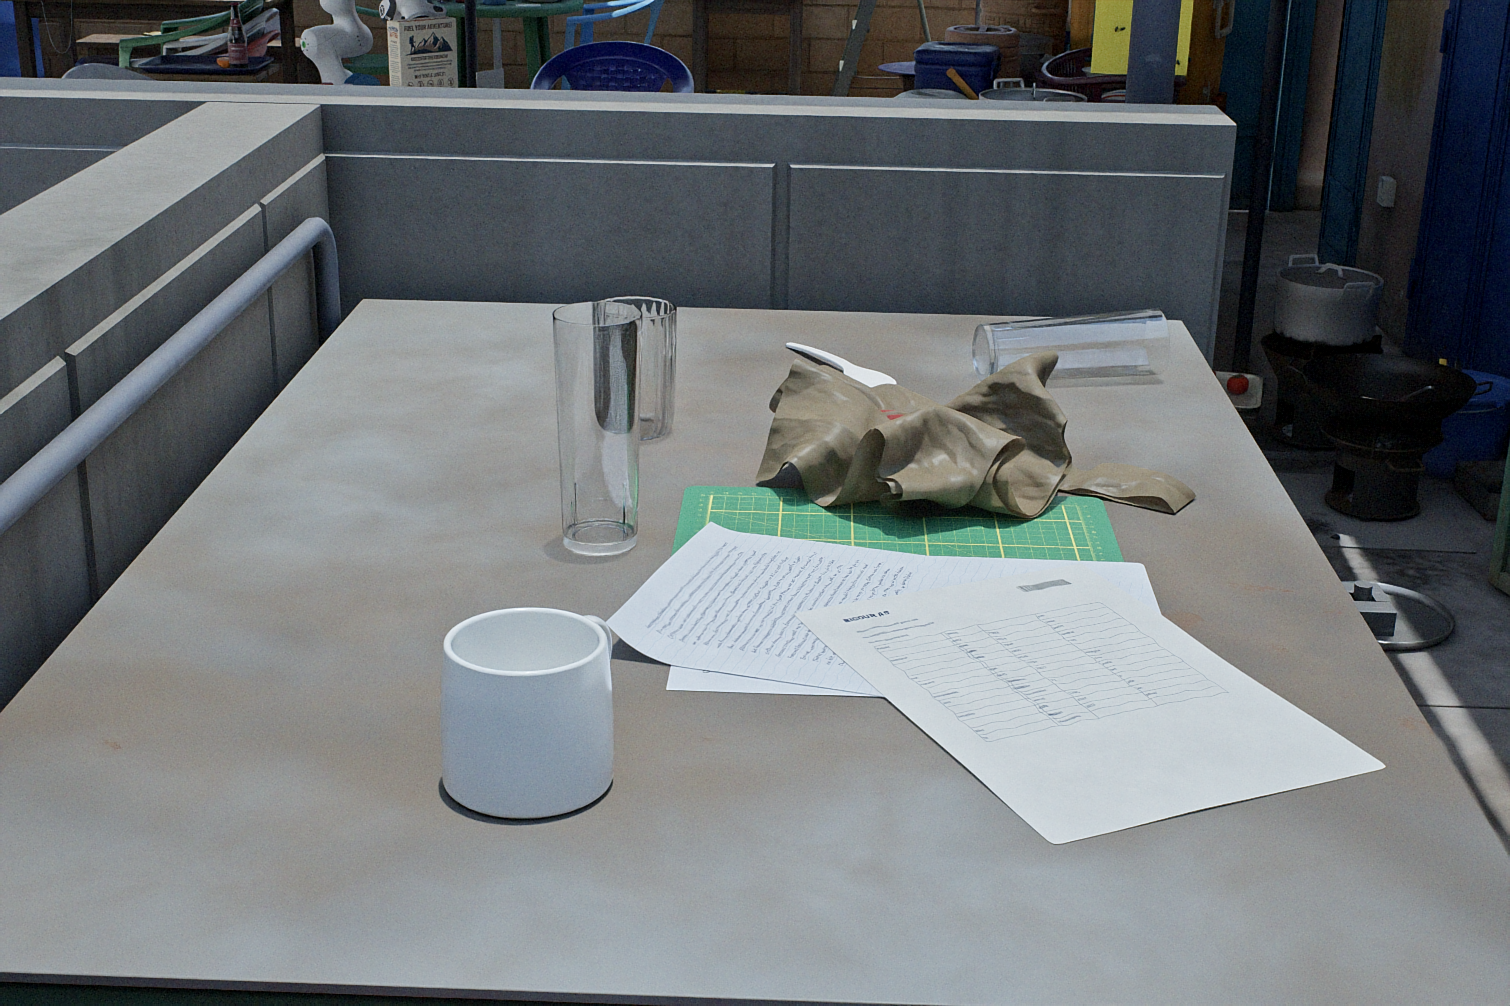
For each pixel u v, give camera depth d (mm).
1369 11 6960
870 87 9808
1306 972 882
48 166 1927
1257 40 8188
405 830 984
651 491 1442
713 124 1893
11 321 1185
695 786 1031
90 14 8706
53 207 1454
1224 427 1605
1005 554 1331
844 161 1901
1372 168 6878
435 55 5984
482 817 997
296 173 1813
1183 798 1024
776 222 1924
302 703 1113
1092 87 5840
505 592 1264
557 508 1407
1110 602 1253
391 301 1926
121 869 945
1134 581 1290
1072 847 980
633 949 889
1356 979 877
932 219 1913
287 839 974
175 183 1541
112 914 909
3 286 1240
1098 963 885
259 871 946
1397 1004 860
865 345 1811
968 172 1895
